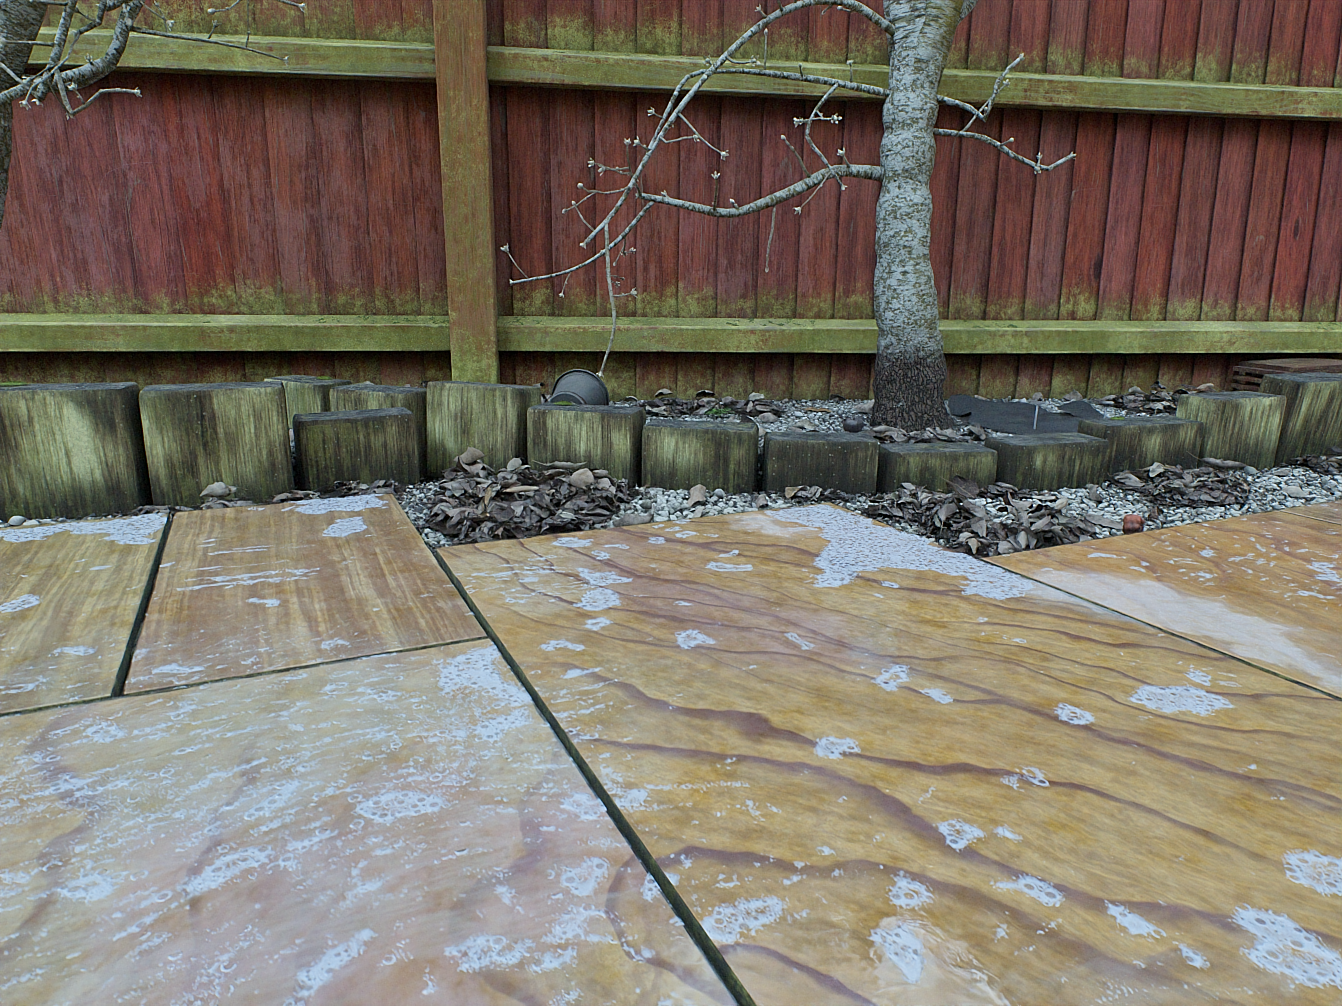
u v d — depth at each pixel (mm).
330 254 1922
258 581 931
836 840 513
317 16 1800
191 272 1898
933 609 881
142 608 875
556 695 687
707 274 2041
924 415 1683
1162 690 711
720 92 1903
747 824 527
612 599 896
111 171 1833
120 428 1240
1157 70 2082
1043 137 2065
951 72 1971
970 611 877
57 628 800
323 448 1391
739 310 2069
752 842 510
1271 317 2238
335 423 1390
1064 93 2003
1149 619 861
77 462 1238
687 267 2026
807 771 586
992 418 1839
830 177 1604
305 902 455
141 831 511
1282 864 498
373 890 465
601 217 1972
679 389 2095
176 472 1281
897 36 1536
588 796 552
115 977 405
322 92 1838
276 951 422
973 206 2082
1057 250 2137
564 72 1840
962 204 2074
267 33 1796
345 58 1781
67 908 448
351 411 1461
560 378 1722
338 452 1404
